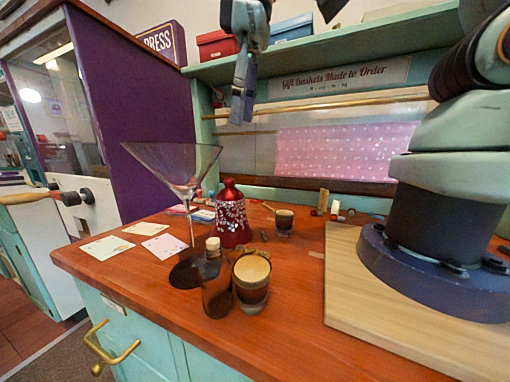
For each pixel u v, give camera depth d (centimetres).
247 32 15.6
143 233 37.0
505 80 14.5
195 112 58.1
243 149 75.1
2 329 92.4
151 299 20.4
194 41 70.0
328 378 13.4
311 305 19.9
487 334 15.3
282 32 40.7
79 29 34.4
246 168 77.2
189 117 65.5
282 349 15.3
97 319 32.3
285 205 60.3
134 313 24.0
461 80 16.4
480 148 15.4
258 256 20.6
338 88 47.3
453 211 17.3
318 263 27.8
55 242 82.9
